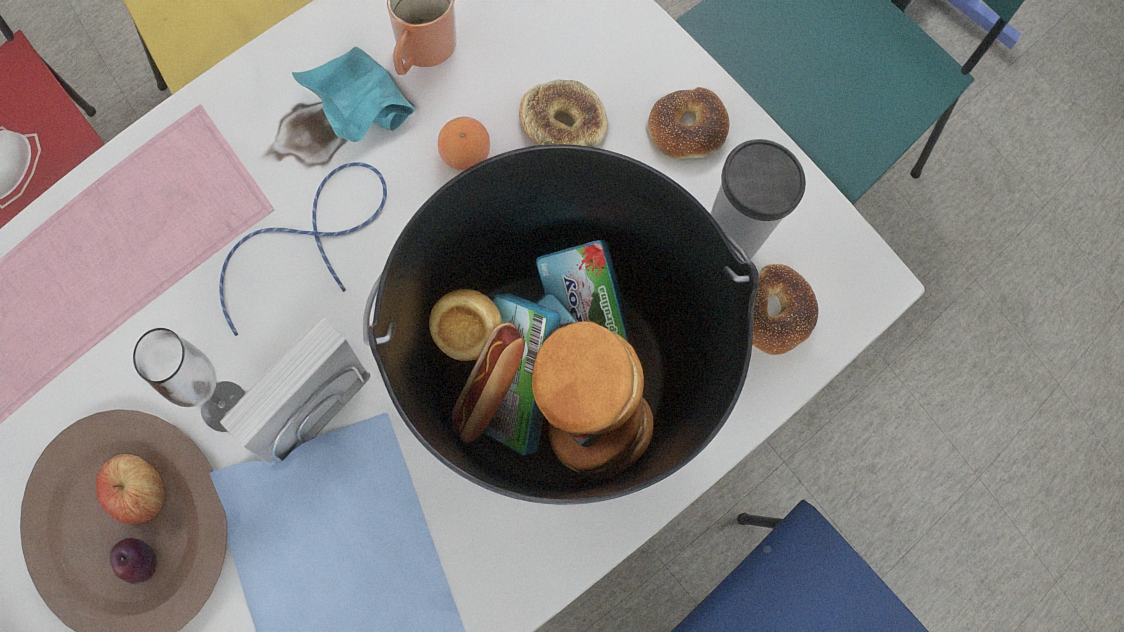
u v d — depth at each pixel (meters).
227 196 1.088
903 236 1.908
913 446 1.769
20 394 1.003
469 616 0.950
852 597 1.243
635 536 0.981
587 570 0.969
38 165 1.412
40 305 1.038
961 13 2.109
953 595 1.676
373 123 1.123
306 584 0.953
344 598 0.950
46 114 1.446
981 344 1.840
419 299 0.919
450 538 0.975
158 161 1.100
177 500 0.973
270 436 0.912
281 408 0.886
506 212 0.940
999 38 2.026
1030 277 1.892
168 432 0.981
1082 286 1.891
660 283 0.988
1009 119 2.017
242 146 1.110
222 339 1.034
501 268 1.031
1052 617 1.660
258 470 0.980
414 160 1.109
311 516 0.976
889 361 1.822
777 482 1.742
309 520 0.975
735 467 1.749
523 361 0.934
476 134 1.070
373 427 1.008
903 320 1.850
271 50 1.154
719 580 1.682
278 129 1.118
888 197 1.936
